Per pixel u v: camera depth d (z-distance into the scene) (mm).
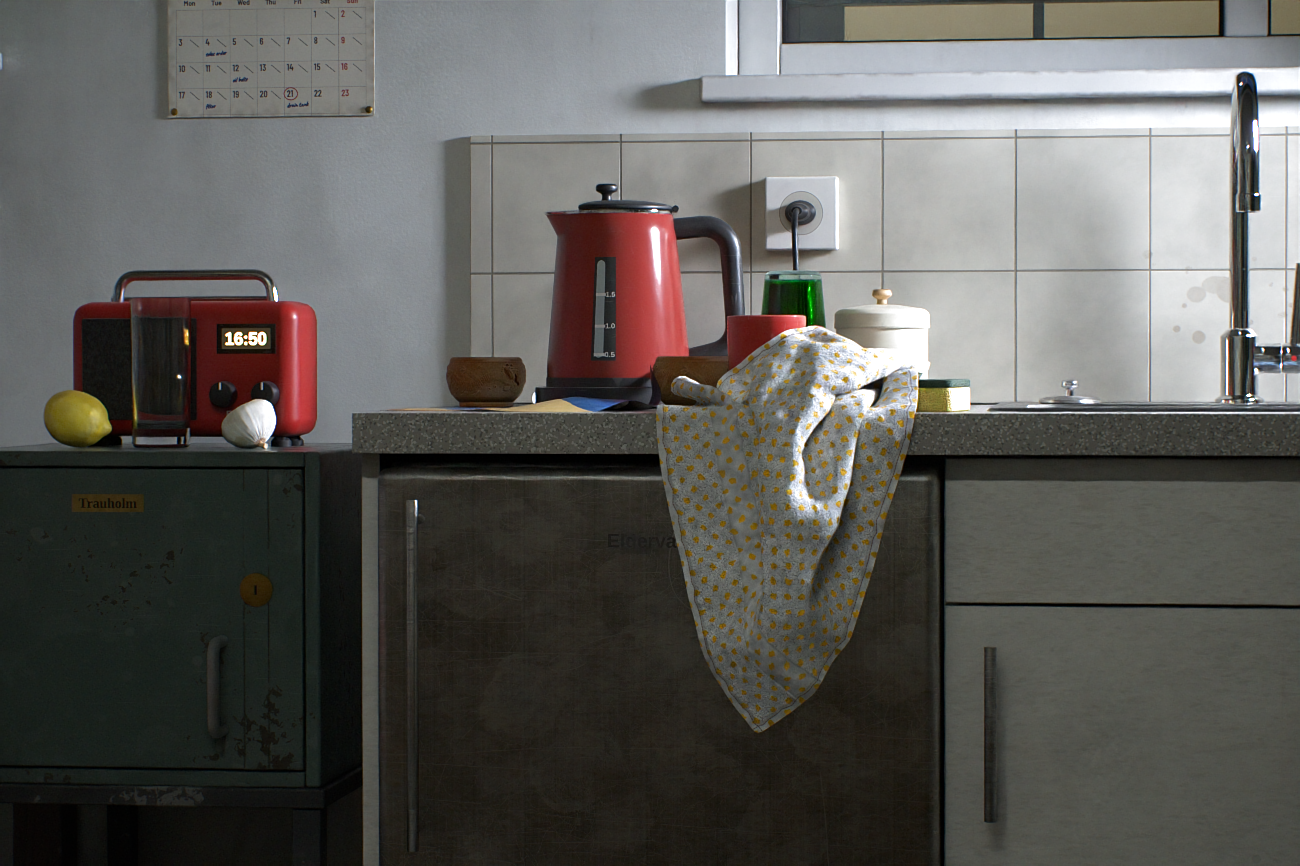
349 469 3301
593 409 3124
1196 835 3031
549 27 3682
